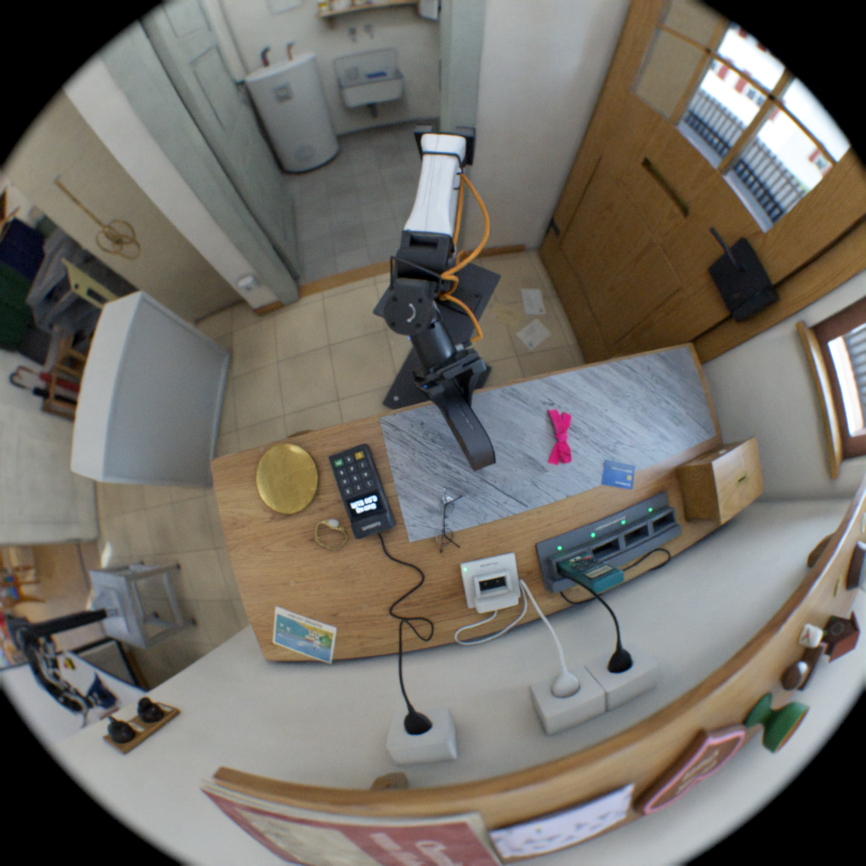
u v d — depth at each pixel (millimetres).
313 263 1670
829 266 207
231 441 1501
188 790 108
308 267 1666
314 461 642
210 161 644
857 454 242
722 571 429
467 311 477
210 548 1405
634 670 275
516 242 1586
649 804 62
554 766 104
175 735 222
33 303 672
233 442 1500
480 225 1402
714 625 301
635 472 630
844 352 336
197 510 1439
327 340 1582
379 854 66
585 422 648
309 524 621
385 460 641
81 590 1294
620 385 661
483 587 584
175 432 1179
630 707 242
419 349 454
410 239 399
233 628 1327
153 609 1321
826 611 89
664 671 275
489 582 586
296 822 73
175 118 378
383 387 1536
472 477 632
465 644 572
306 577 602
